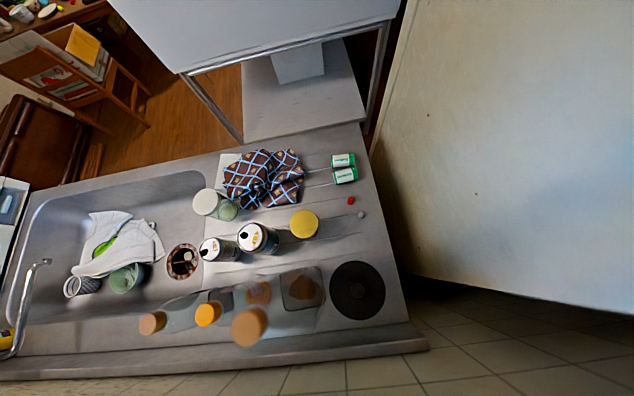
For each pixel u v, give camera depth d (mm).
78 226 806
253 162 551
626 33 135
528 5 196
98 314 584
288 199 540
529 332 350
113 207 811
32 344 542
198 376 372
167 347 494
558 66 182
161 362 401
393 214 797
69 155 1785
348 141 596
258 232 423
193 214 791
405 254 734
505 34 226
